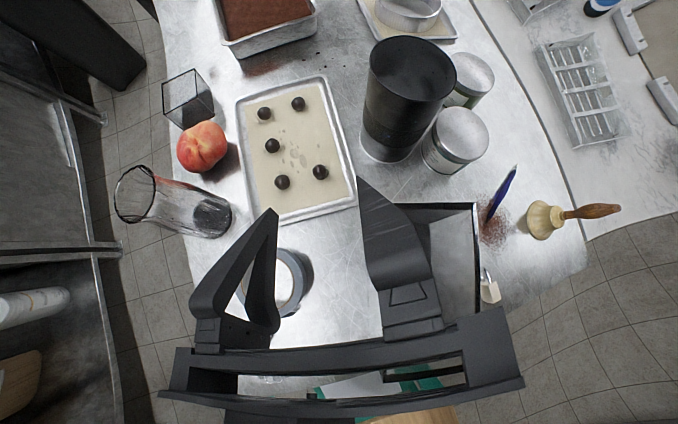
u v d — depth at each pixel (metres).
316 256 0.419
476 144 0.353
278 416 0.057
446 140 0.352
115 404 1.000
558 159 0.454
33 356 1.005
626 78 0.480
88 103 1.405
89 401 0.999
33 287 1.061
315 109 0.446
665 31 0.491
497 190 0.438
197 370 0.101
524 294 0.416
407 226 0.089
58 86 1.220
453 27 0.471
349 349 0.081
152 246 1.295
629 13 0.485
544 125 0.462
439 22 0.483
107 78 1.307
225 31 0.425
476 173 0.441
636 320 1.286
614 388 1.234
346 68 0.463
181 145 0.358
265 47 0.455
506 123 0.457
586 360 1.250
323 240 0.422
